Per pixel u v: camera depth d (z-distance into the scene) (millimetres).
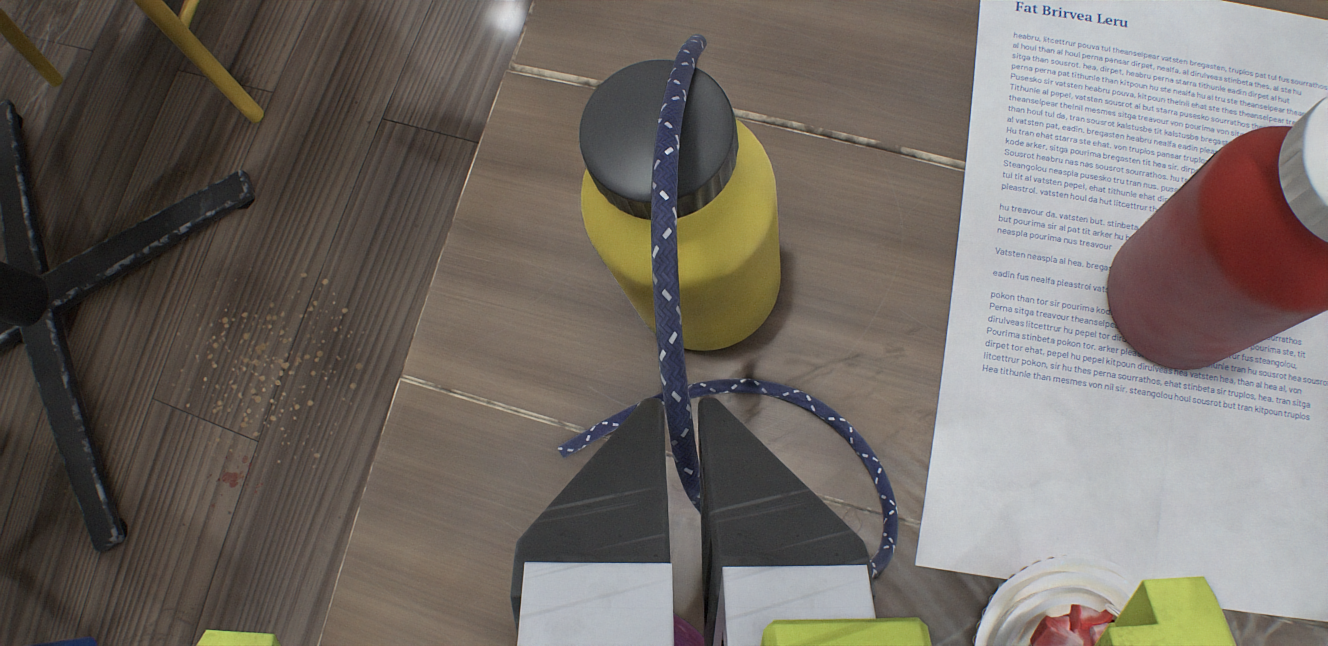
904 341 371
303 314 1228
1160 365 350
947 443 360
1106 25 384
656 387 380
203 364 1235
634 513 173
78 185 1324
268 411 1208
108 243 1236
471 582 375
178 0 1366
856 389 370
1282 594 331
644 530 168
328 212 1252
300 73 1304
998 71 387
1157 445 349
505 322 394
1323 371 344
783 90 398
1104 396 355
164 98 1331
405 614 376
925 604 350
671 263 194
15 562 1219
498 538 377
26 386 1271
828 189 387
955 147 383
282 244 1253
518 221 402
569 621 141
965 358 366
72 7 1399
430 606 375
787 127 396
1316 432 340
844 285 378
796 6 405
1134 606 144
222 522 1187
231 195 1236
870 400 368
